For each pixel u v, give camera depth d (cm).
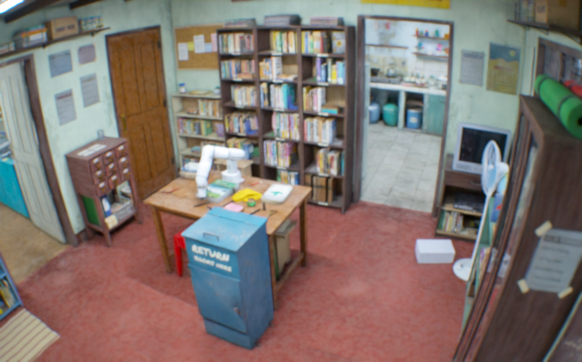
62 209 337.7
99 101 359.8
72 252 347.7
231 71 396.5
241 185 310.0
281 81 375.1
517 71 297.1
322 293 299.2
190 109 458.3
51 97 302.5
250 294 233.0
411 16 320.9
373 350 242.5
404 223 387.4
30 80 280.2
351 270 323.9
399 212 407.7
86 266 328.1
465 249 339.6
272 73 377.9
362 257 339.7
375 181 477.7
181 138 489.8
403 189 455.8
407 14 321.6
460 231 353.5
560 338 111.3
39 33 253.5
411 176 487.9
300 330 263.6
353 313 276.9
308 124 384.8
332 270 325.1
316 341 253.4
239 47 379.6
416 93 664.3
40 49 277.2
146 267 330.7
